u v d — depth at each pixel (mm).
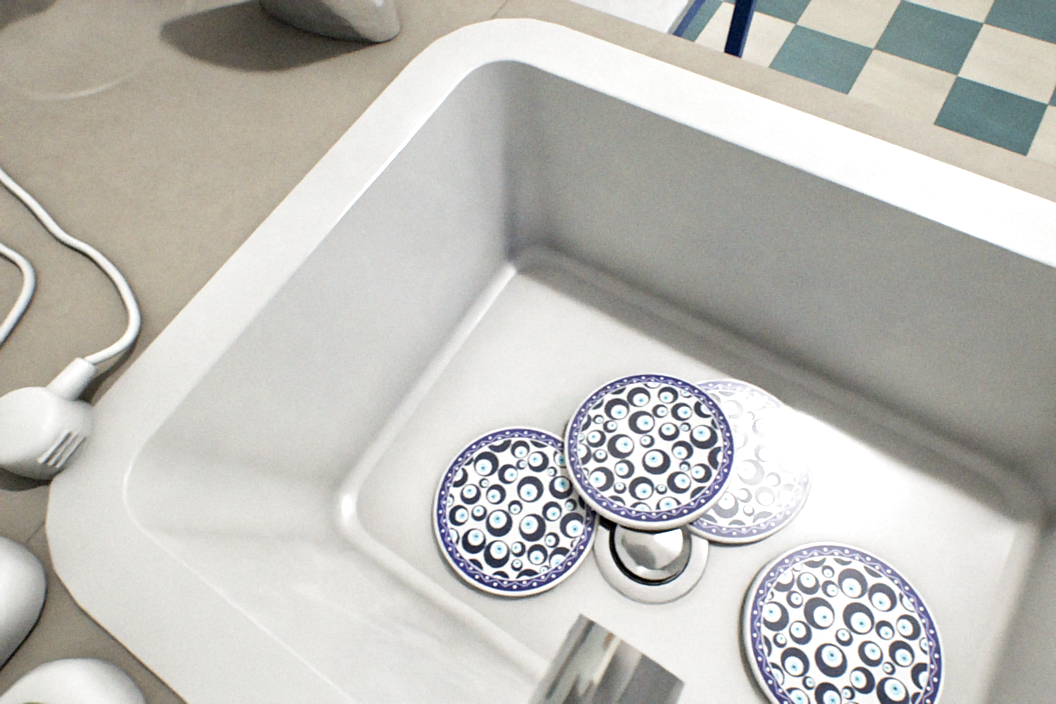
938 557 324
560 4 340
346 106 323
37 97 346
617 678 109
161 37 358
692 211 330
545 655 321
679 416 346
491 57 322
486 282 409
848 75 1423
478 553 337
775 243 315
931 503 335
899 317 305
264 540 289
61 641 225
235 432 286
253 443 298
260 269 280
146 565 230
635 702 107
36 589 227
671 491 321
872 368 339
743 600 324
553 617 329
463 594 337
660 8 550
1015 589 312
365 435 366
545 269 417
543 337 396
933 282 282
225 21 359
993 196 262
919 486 339
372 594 299
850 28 1482
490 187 373
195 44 353
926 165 272
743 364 377
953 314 288
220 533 270
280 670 211
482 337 400
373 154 302
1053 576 300
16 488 251
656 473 329
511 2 344
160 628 220
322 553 313
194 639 218
